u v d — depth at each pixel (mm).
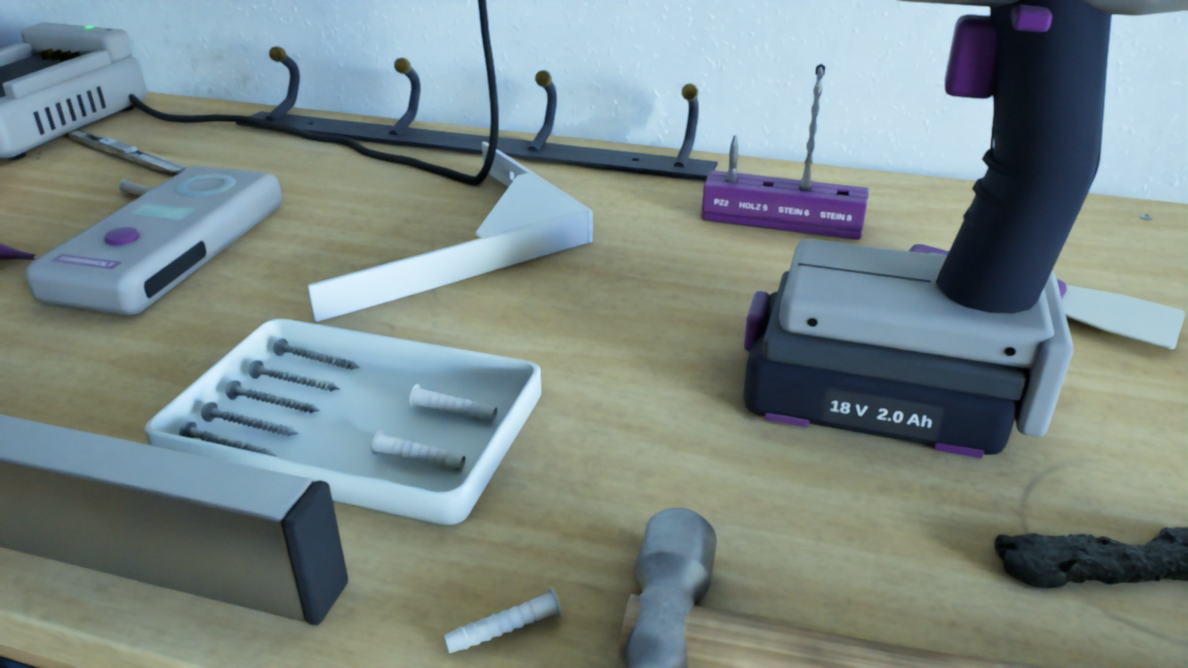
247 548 315
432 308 517
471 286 538
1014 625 328
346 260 566
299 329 470
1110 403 441
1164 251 577
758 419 430
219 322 504
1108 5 320
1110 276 549
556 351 479
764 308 436
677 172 674
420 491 362
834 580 346
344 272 553
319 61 815
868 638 323
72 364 469
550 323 503
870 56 677
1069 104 338
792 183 603
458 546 361
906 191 657
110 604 336
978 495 386
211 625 328
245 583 326
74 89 739
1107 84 641
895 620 330
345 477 369
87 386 452
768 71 704
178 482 318
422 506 365
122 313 504
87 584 344
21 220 615
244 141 742
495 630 317
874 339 394
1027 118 346
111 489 319
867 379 404
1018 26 321
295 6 794
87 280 498
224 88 859
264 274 551
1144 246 583
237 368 450
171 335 493
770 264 562
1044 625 328
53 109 722
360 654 317
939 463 403
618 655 317
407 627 327
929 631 326
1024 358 378
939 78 671
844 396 408
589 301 523
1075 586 343
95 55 761
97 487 321
